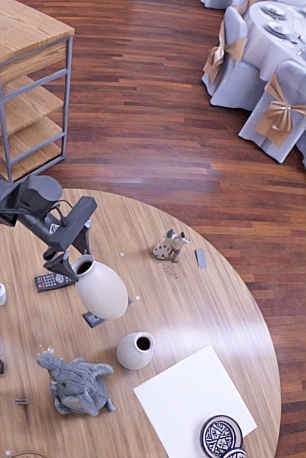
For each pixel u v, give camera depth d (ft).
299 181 7.570
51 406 3.349
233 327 3.634
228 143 8.059
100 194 4.405
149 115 8.456
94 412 2.748
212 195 7.344
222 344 3.558
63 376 2.790
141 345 3.436
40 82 5.438
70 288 3.864
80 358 3.351
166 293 3.820
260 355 3.489
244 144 8.061
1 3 5.328
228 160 7.804
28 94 6.550
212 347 3.548
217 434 3.143
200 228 6.983
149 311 3.736
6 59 4.587
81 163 7.744
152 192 7.377
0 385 3.442
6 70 4.891
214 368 3.452
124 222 4.220
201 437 3.070
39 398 3.383
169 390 3.378
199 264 3.956
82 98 8.753
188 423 3.232
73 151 7.907
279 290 6.367
